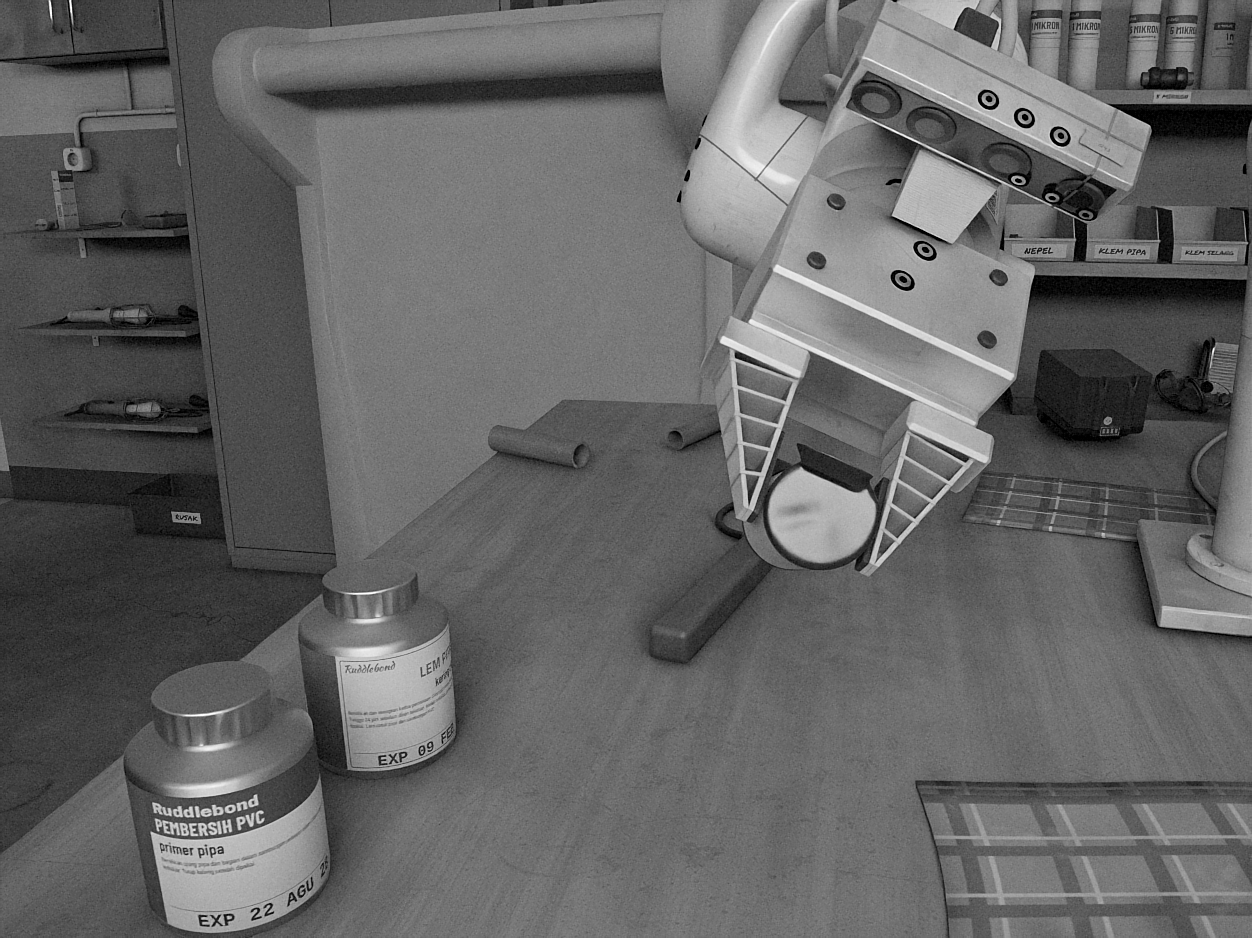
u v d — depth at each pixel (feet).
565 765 1.750
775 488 1.044
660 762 1.755
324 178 5.710
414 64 4.804
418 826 1.594
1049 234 8.504
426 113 5.318
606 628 2.250
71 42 9.663
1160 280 8.980
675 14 4.147
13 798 6.398
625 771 1.731
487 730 1.860
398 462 6.025
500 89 5.100
